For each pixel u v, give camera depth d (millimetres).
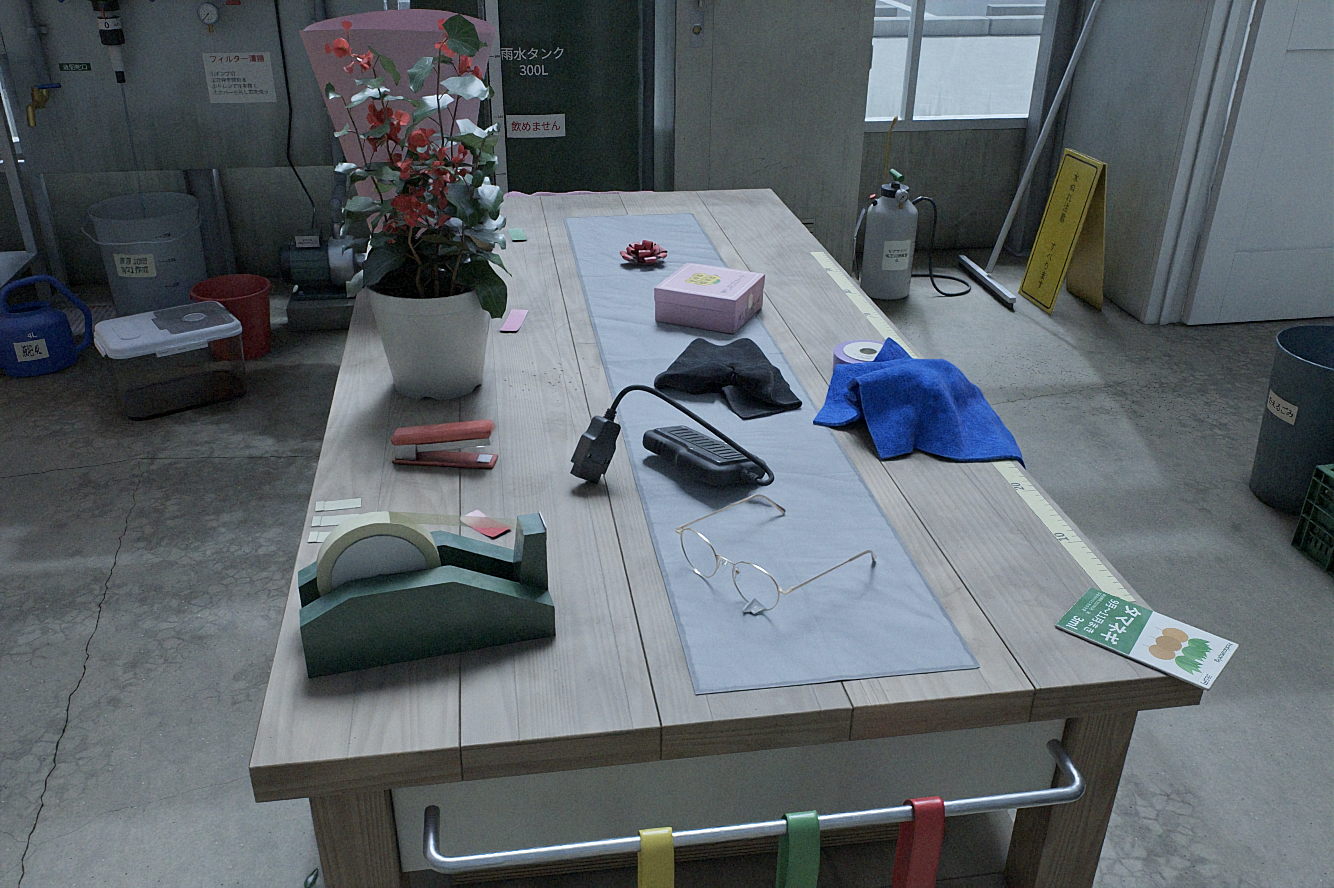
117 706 2013
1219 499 2698
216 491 2683
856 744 956
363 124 1611
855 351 1439
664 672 918
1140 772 1893
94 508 2609
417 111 1306
